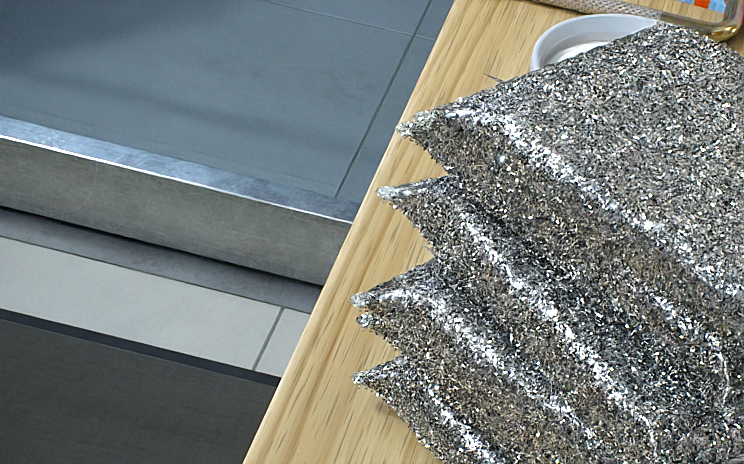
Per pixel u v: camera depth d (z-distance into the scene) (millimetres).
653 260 356
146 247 1919
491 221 411
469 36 624
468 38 622
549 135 374
